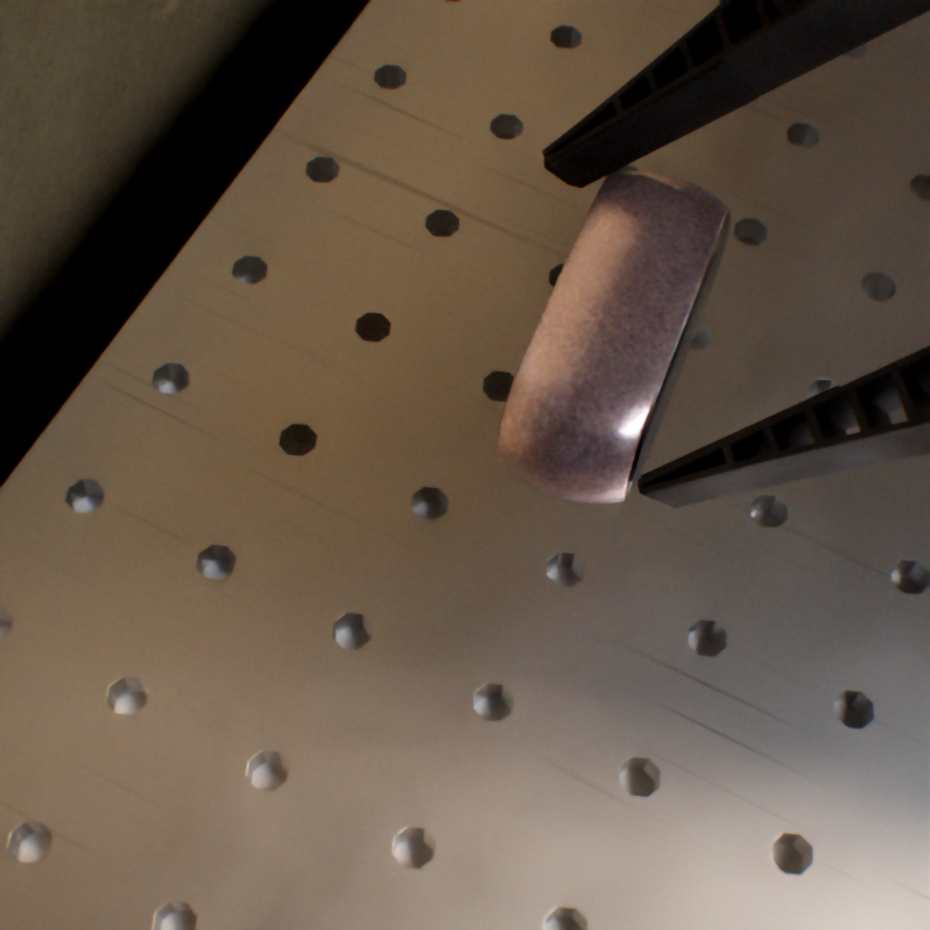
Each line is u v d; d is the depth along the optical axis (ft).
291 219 1.837
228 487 1.671
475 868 1.493
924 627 1.626
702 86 1.256
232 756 1.535
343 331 1.768
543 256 1.826
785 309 1.805
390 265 1.812
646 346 1.215
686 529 1.669
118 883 1.474
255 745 1.541
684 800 1.531
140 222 2.565
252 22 2.623
